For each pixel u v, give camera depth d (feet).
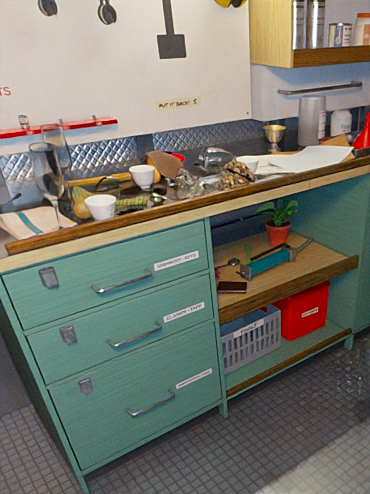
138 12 4.497
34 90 4.261
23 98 4.237
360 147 6.079
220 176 5.159
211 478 5.456
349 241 6.551
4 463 5.623
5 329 4.617
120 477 5.463
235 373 6.494
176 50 4.884
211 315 5.208
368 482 5.420
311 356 7.110
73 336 4.193
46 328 4.041
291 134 6.875
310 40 5.472
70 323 4.162
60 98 4.422
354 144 6.142
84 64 4.415
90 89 4.546
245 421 6.207
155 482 5.408
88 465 5.098
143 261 4.336
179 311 4.888
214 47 5.122
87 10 4.231
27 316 3.884
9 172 4.969
